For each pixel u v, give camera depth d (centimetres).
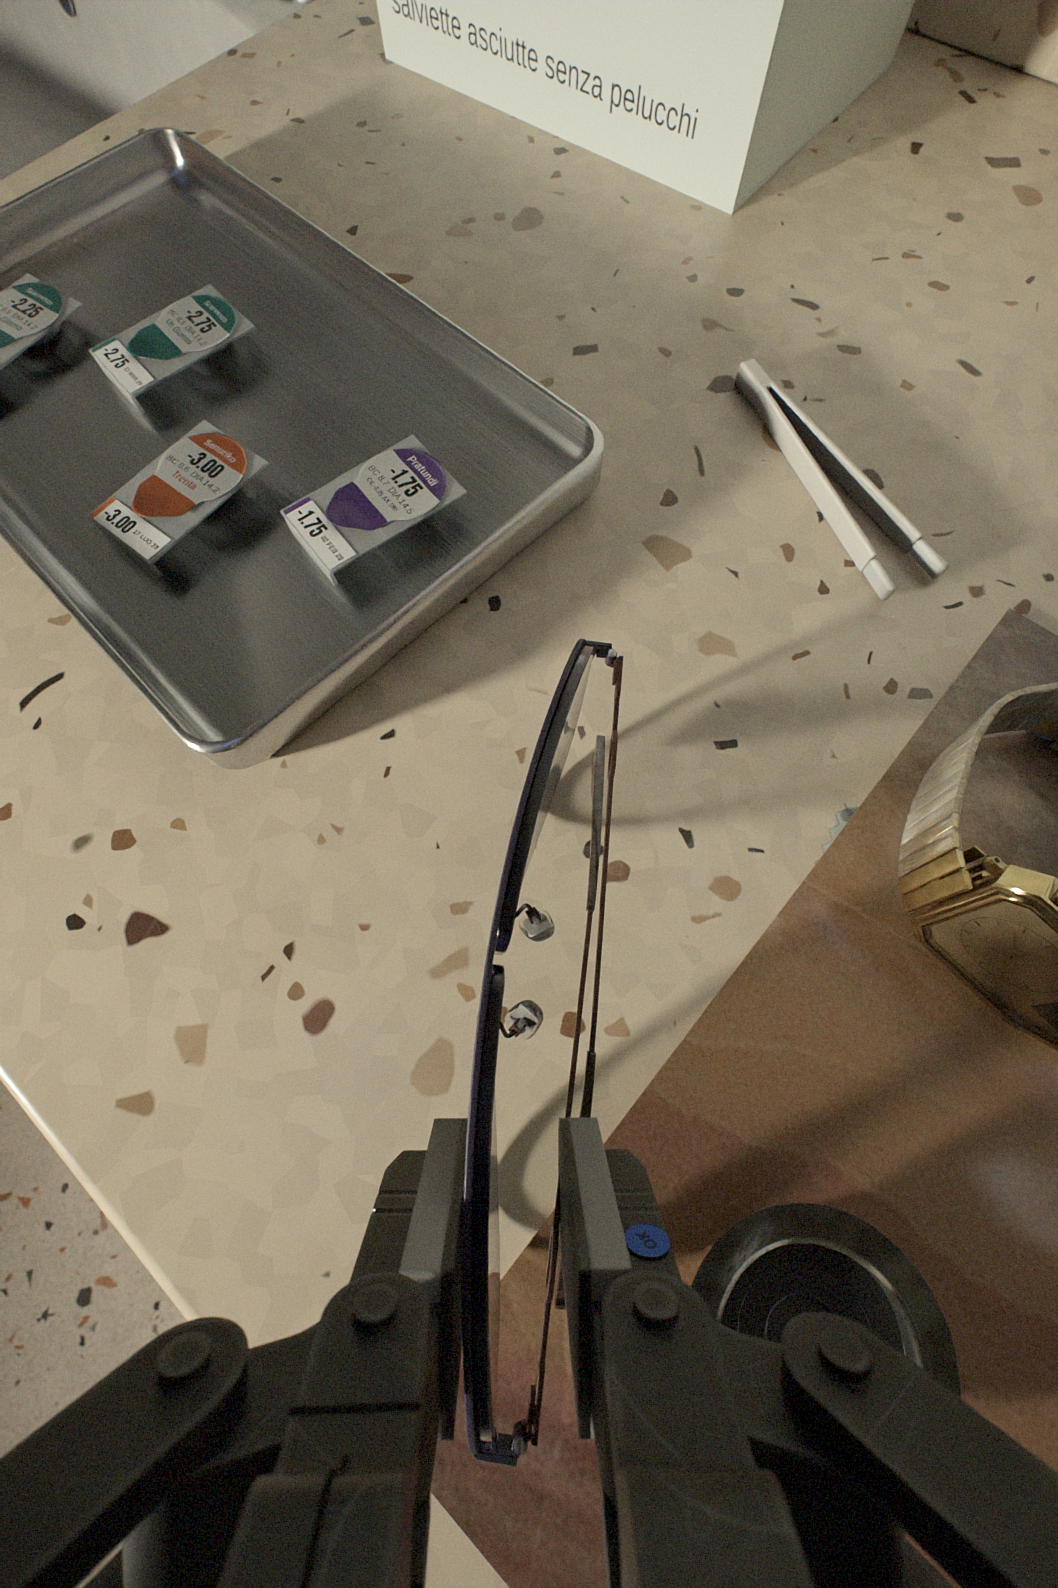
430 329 21.6
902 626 18.7
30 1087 15.1
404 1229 9.1
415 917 16.2
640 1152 14.2
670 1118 14.4
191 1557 6.0
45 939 16.3
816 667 18.3
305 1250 13.9
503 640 18.8
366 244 24.9
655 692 18.2
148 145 25.0
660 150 24.9
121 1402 6.2
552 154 26.5
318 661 18.3
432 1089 14.9
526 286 23.9
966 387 21.7
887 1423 6.0
